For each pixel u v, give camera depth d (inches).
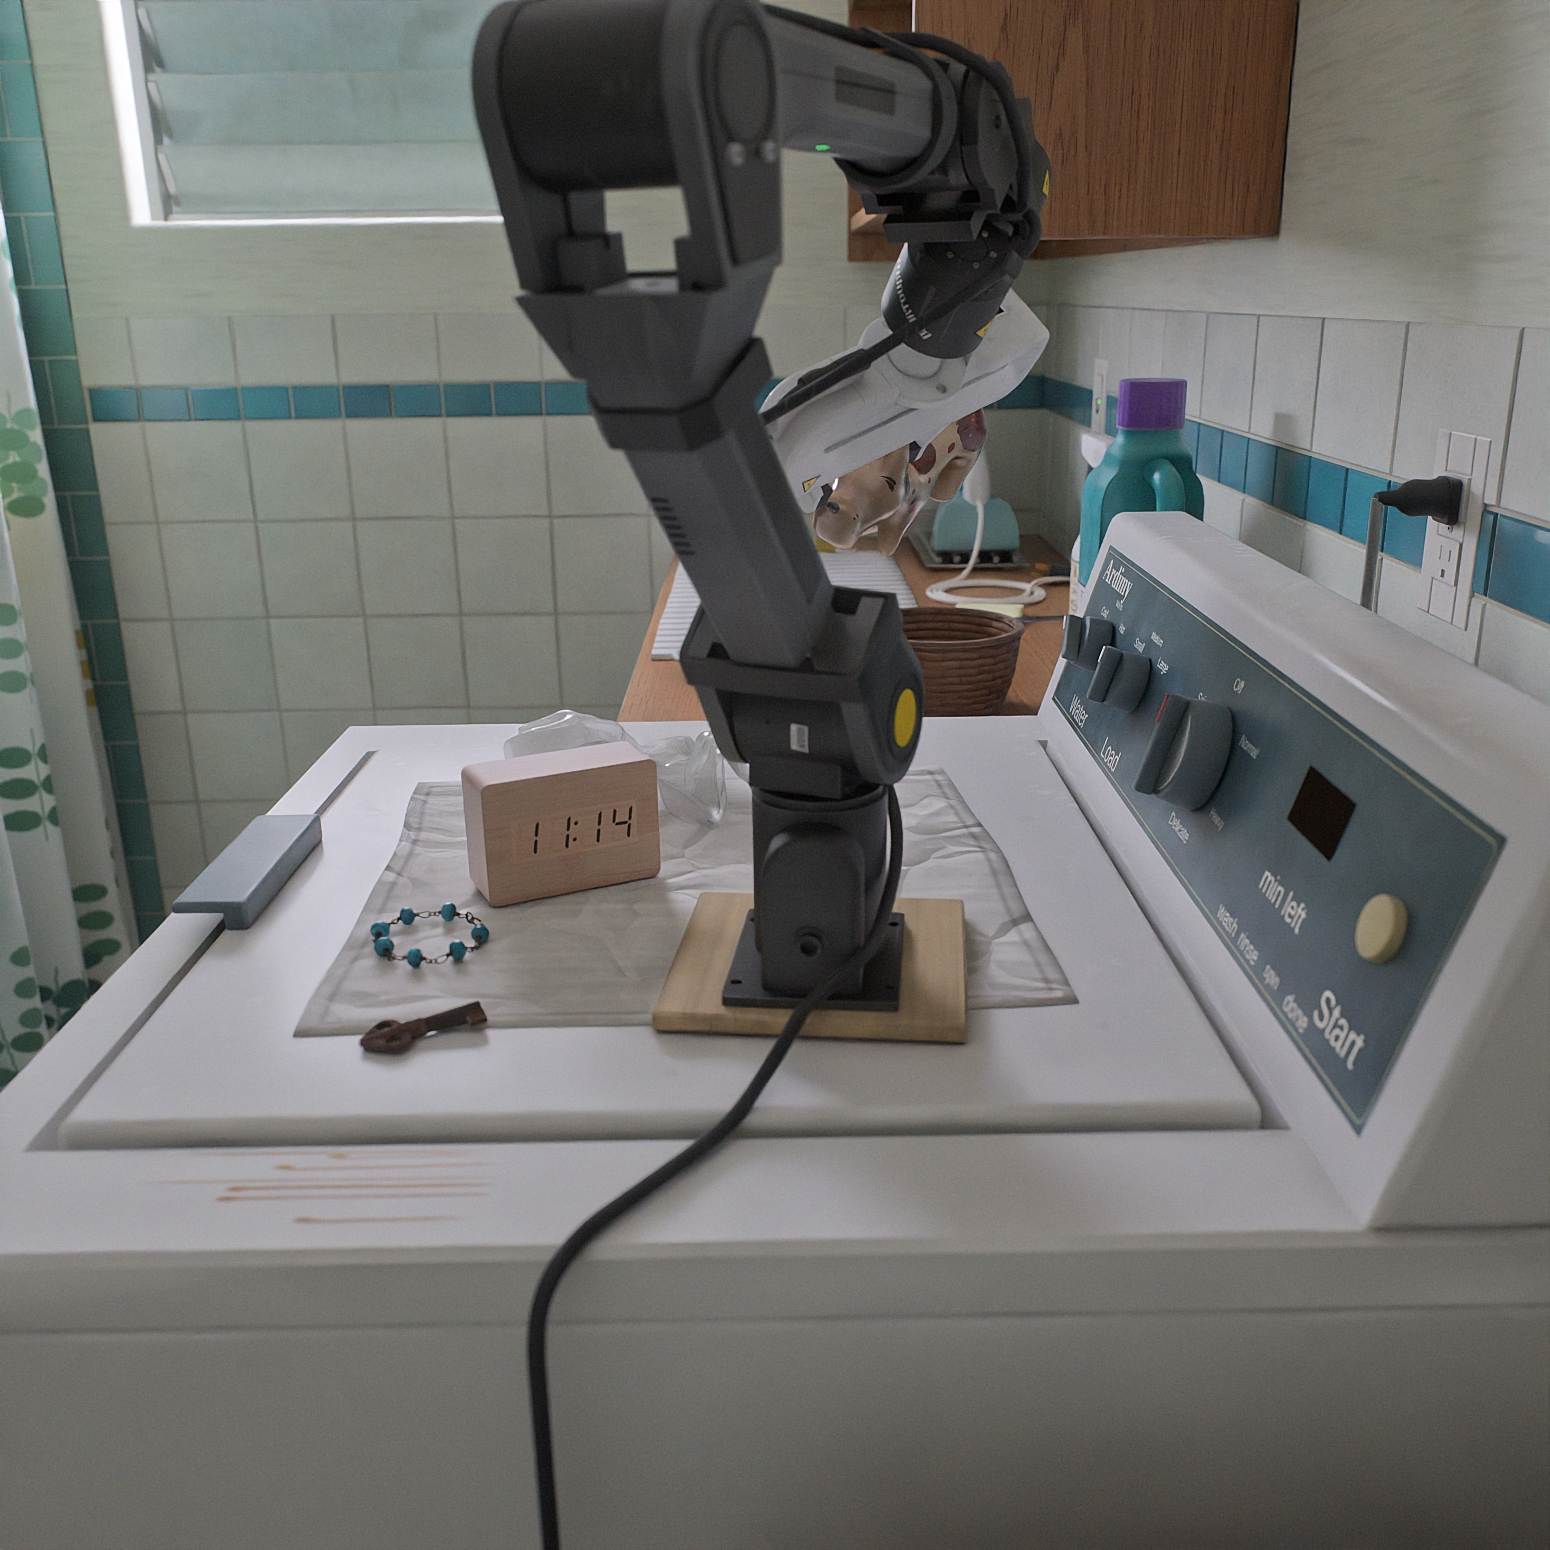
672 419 19.79
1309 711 27.16
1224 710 30.63
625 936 30.00
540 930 30.34
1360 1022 22.40
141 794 94.78
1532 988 19.49
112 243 84.63
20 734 80.99
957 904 30.30
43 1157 23.02
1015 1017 26.50
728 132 17.96
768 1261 20.70
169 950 30.26
